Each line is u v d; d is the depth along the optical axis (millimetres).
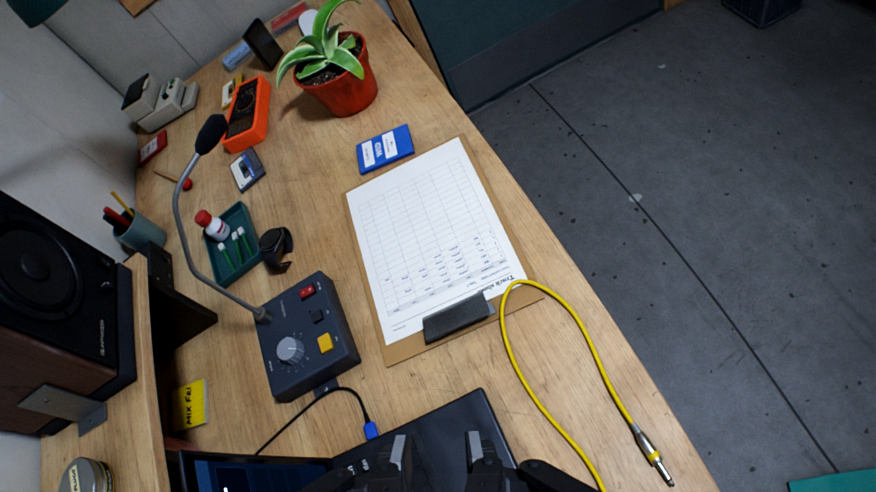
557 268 623
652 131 1534
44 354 416
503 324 608
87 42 1075
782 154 1329
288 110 985
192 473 418
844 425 972
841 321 1072
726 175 1372
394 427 605
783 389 1066
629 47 1730
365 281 715
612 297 1346
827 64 1396
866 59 1351
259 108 971
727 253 1273
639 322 1287
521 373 576
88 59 1109
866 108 1282
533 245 650
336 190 825
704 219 1342
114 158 1068
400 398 620
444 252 689
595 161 1561
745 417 1077
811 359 1067
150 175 1088
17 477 493
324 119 926
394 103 874
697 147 1449
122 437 489
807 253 1181
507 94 1827
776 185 1297
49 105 897
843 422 975
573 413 537
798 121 1352
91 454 496
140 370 523
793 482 956
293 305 693
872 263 1097
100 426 509
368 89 870
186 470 415
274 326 688
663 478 471
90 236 861
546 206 1551
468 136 776
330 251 769
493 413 554
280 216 847
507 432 554
